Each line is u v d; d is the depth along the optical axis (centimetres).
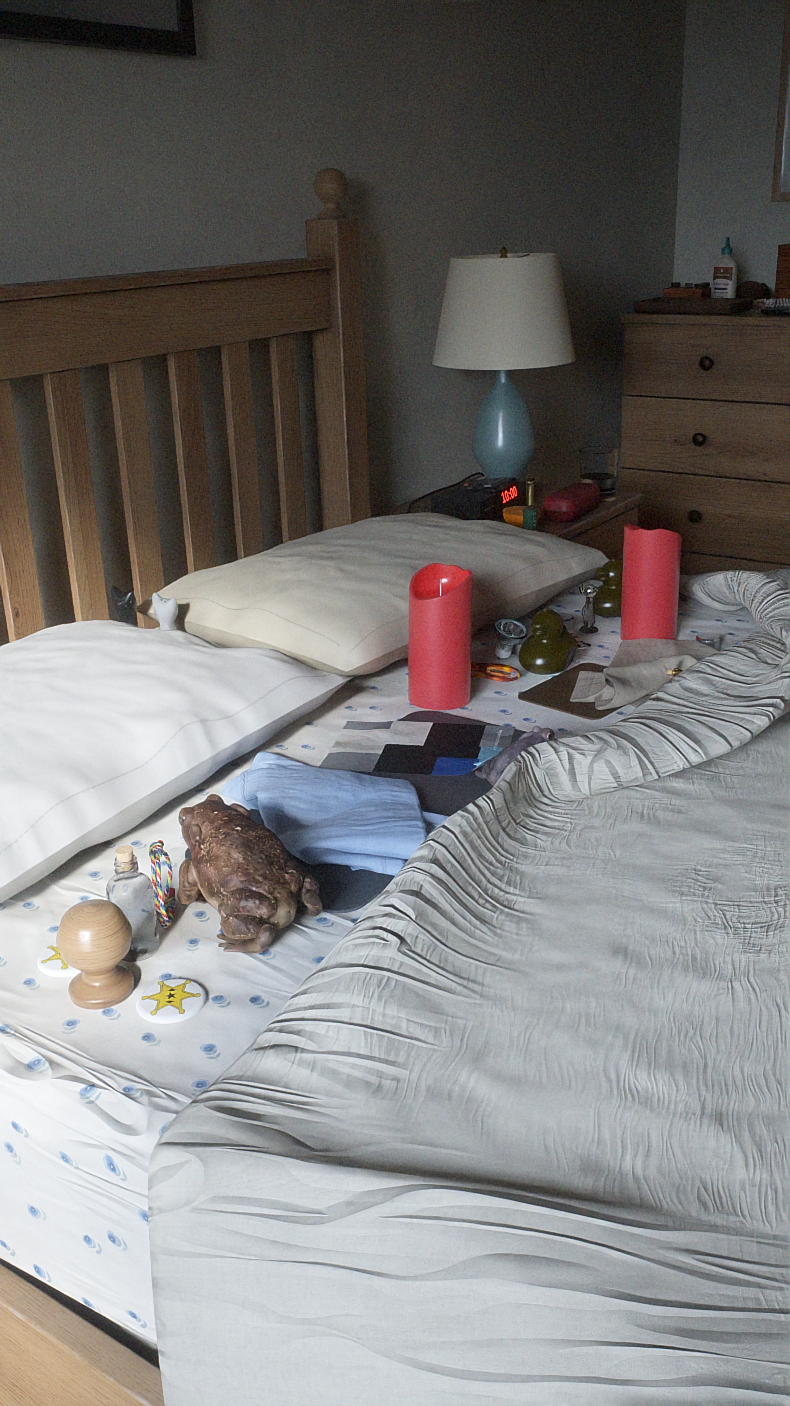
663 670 159.1
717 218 341.2
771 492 306.4
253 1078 89.1
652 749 129.0
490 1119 84.2
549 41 274.8
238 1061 91.5
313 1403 71.1
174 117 189.4
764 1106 84.3
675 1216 74.6
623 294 328.9
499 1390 65.9
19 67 165.5
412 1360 68.7
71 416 175.7
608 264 318.5
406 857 118.6
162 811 132.9
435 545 183.6
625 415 321.8
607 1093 86.2
